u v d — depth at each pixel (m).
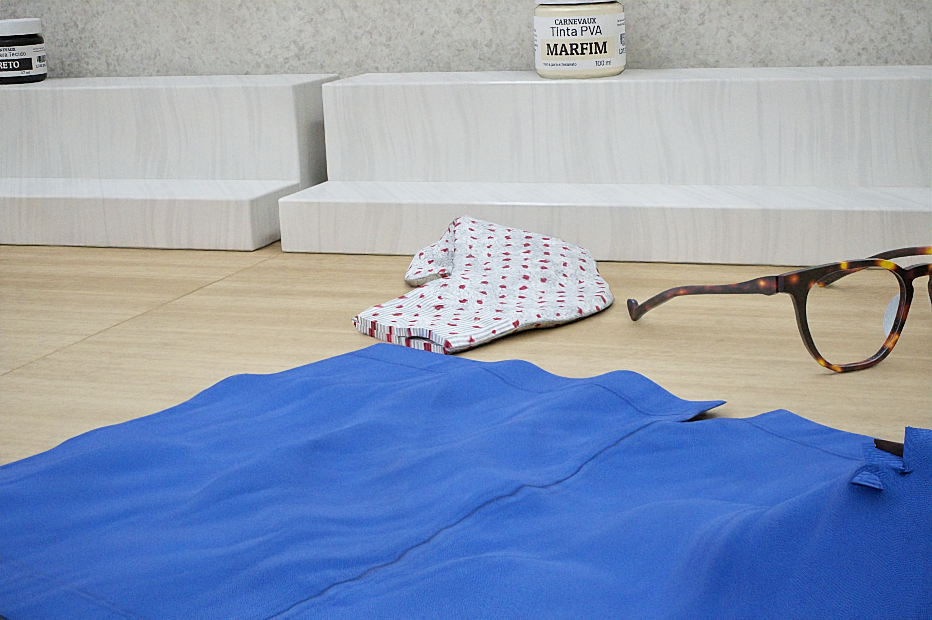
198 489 0.589
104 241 1.088
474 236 0.911
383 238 1.015
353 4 1.161
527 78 1.054
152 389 0.738
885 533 0.408
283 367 0.765
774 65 1.067
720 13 1.072
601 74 1.036
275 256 1.032
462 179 1.067
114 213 1.080
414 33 1.150
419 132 1.071
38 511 0.577
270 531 0.539
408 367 0.745
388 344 0.789
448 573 0.492
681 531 0.493
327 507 0.561
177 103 1.129
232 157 1.124
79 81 1.201
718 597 0.443
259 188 1.081
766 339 0.774
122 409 0.708
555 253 0.890
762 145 0.993
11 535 0.555
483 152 1.058
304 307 0.887
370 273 0.967
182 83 1.141
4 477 0.613
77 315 0.893
